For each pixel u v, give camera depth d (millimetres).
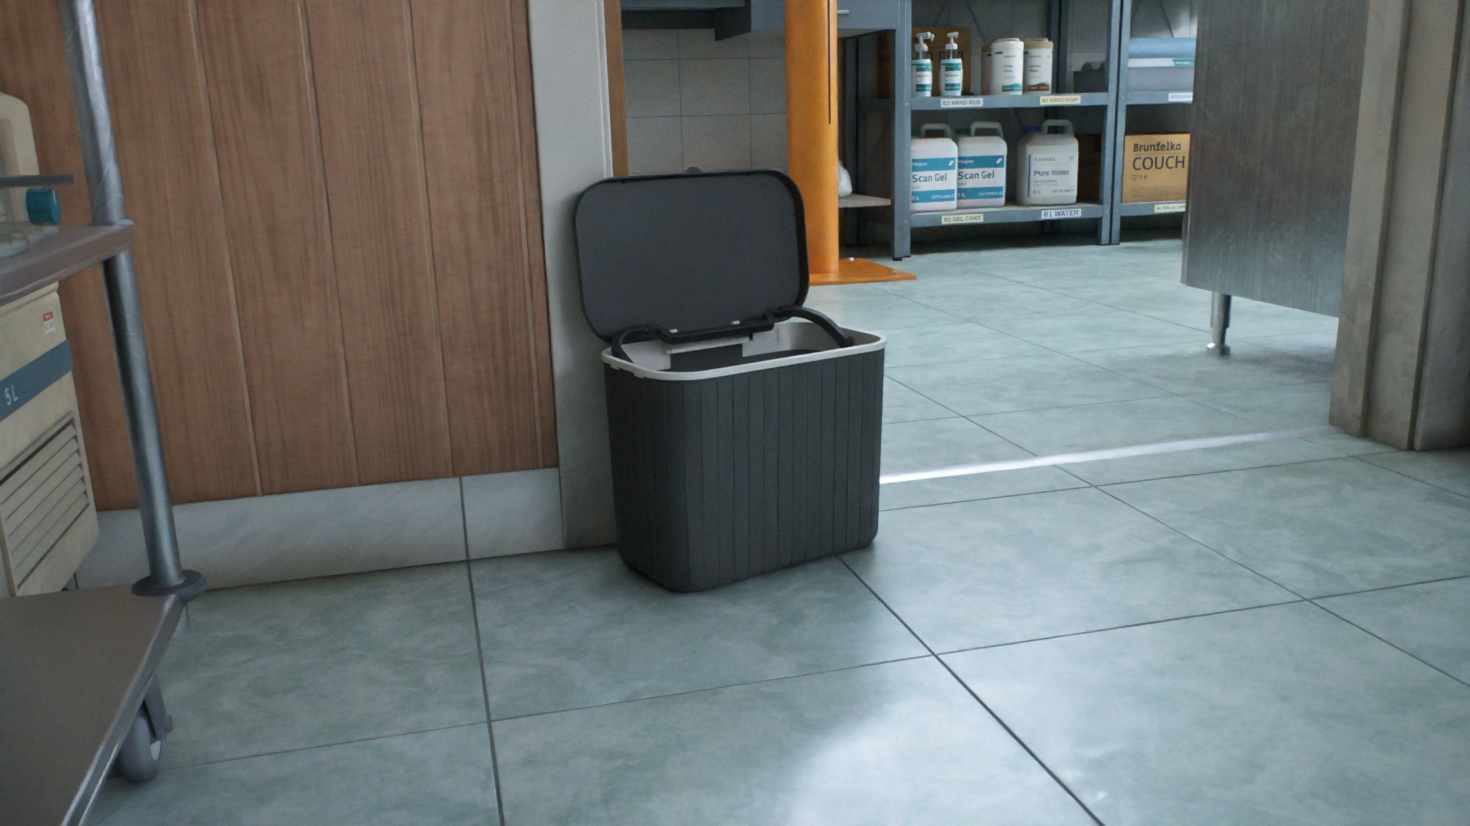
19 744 678
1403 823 826
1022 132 4532
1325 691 1012
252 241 1229
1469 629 1122
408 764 938
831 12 3447
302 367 1272
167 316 1225
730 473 1229
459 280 1292
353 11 1203
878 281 3495
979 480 1610
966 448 1764
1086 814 847
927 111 4415
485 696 1048
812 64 3459
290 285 1249
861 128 4324
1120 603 1202
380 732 988
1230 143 2210
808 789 887
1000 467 1659
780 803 870
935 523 1449
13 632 830
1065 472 1635
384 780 916
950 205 4133
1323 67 1969
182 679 1094
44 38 1140
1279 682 1030
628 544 1304
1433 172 1604
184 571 930
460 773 922
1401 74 1634
